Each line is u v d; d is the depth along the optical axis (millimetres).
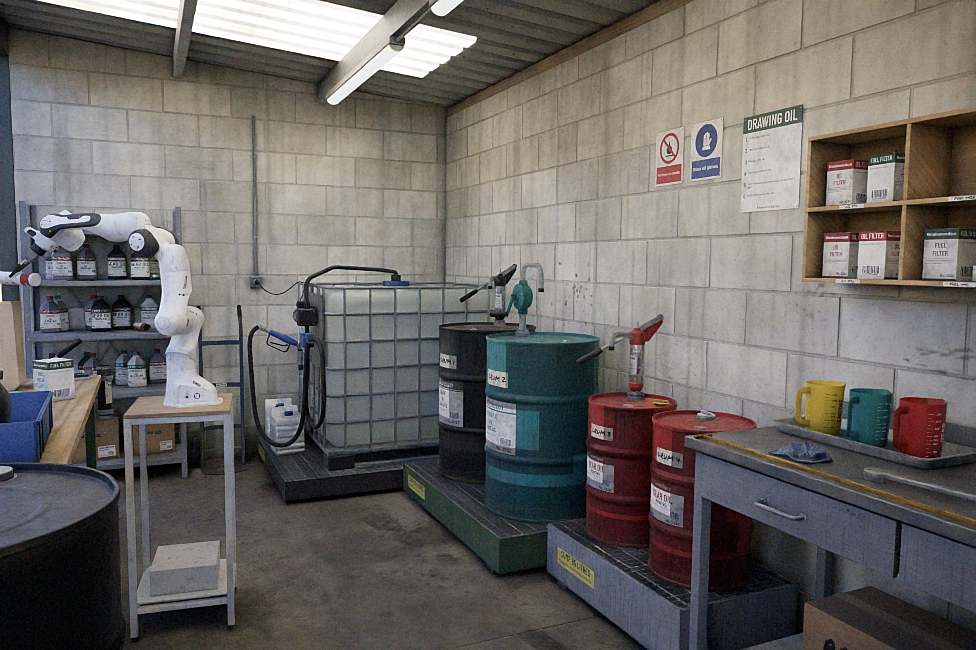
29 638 1140
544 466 3562
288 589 3295
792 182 2800
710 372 3243
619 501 3123
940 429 2093
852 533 1858
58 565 1177
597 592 3050
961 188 2215
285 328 5598
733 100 3072
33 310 4878
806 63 2731
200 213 5288
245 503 4458
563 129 4320
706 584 2425
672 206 3446
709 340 3248
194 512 4291
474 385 4177
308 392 5112
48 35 4826
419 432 4849
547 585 3360
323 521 4161
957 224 2228
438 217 6028
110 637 1314
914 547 1708
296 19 4184
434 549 3770
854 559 1855
